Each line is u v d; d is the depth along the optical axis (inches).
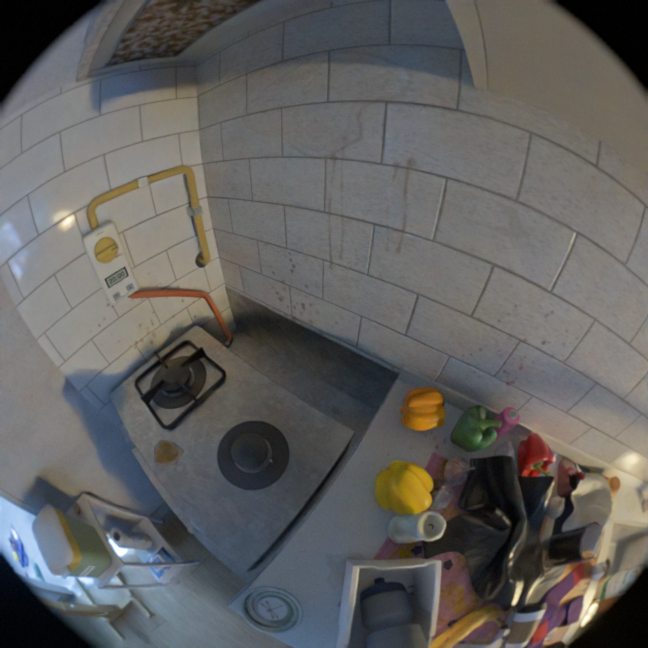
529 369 13.12
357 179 13.29
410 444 16.79
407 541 10.51
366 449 16.58
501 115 6.53
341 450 17.80
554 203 7.46
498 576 7.17
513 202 8.94
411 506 11.24
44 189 7.17
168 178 17.50
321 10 5.70
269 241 20.99
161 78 10.07
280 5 5.06
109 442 20.74
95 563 7.88
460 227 11.55
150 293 19.96
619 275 6.26
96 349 17.28
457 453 15.93
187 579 23.31
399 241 14.31
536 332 11.66
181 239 22.21
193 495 13.87
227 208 21.57
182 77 11.59
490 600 5.95
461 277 13.19
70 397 15.18
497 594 5.98
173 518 32.72
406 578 9.19
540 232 8.80
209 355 24.46
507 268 11.08
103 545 11.46
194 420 18.74
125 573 18.66
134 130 11.73
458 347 16.02
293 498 14.77
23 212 6.10
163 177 15.74
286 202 17.34
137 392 19.98
